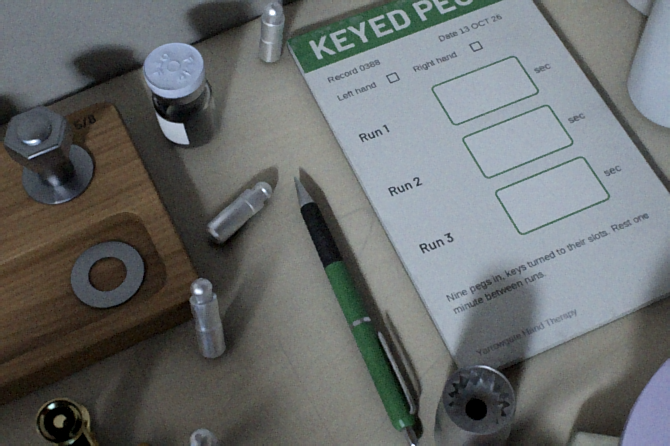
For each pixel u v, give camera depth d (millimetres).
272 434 420
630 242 450
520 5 520
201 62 456
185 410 427
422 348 437
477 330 432
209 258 462
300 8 534
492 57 504
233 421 424
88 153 468
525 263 447
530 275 444
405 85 498
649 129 488
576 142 478
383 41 512
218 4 516
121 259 448
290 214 472
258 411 425
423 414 422
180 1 500
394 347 437
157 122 501
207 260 462
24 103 505
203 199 478
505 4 521
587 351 433
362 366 434
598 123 482
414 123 486
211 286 421
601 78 504
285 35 525
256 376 433
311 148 490
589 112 486
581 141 478
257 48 522
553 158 474
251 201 464
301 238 466
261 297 452
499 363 425
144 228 458
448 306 438
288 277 456
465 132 483
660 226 454
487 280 444
